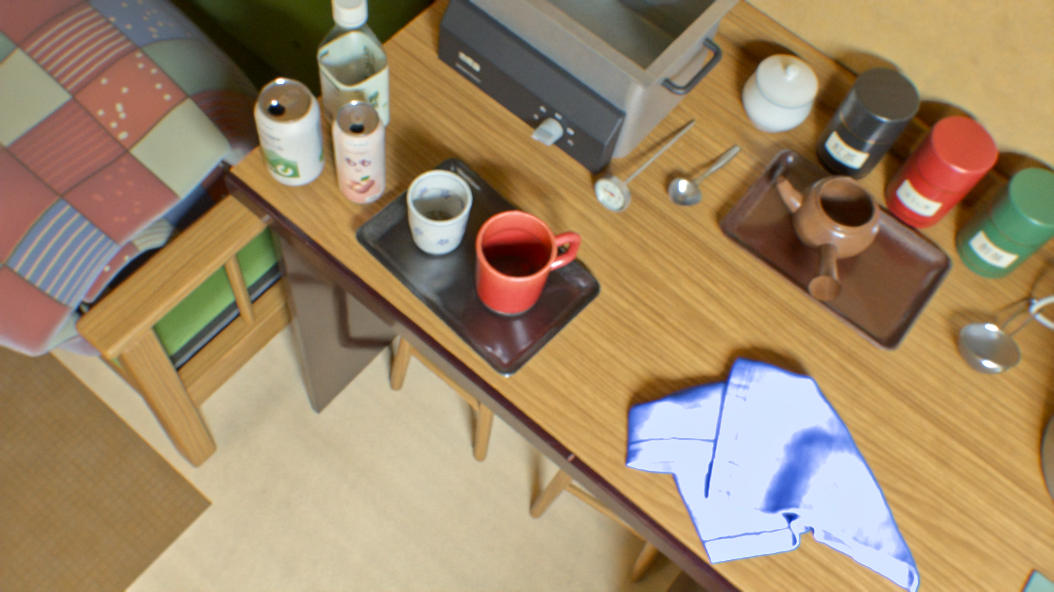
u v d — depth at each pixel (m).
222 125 1.369
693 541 1.007
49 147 1.315
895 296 1.153
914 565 0.998
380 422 1.921
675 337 1.105
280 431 1.892
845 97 1.160
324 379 1.809
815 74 1.245
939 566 1.024
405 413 1.935
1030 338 1.154
